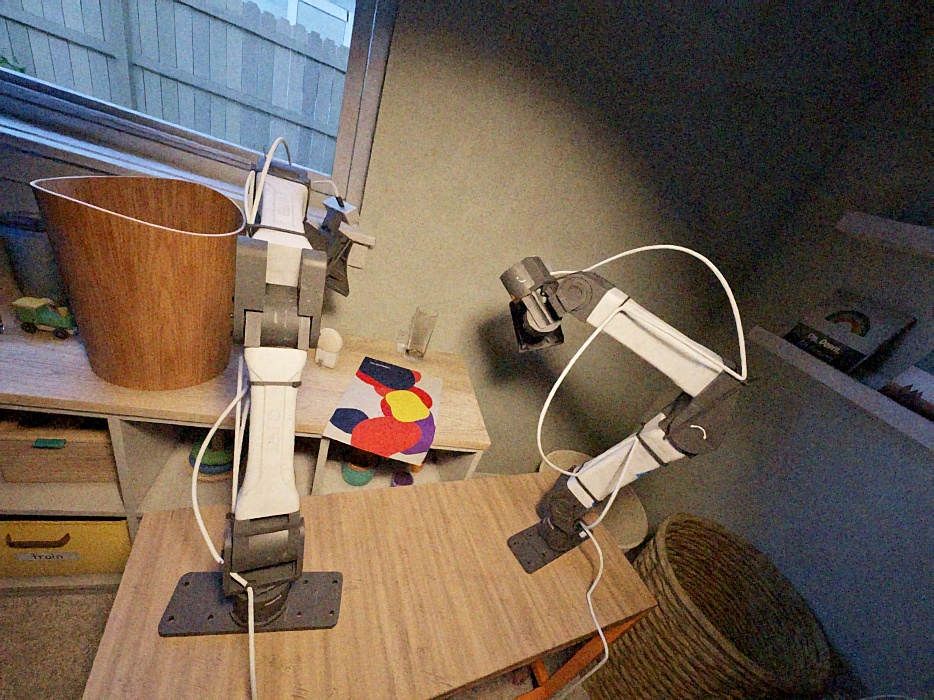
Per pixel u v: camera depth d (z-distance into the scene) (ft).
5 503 2.205
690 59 2.699
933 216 2.723
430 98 2.512
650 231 3.404
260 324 1.367
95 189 1.942
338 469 3.198
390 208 2.845
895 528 2.632
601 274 3.552
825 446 3.076
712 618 3.433
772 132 3.123
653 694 2.816
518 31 2.410
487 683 3.192
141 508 2.429
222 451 2.747
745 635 3.149
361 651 1.559
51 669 2.441
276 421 1.397
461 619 1.797
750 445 3.614
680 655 2.612
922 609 2.457
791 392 3.370
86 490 2.408
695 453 1.656
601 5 2.422
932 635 2.400
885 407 2.535
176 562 1.601
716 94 2.867
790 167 3.335
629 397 4.620
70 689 2.399
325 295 3.118
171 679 1.309
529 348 2.278
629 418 4.849
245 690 1.348
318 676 1.447
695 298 3.953
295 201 1.621
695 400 1.595
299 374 1.455
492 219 3.050
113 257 1.630
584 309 1.766
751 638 3.104
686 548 3.453
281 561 1.416
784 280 3.585
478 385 4.010
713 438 1.601
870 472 2.799
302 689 1.401
